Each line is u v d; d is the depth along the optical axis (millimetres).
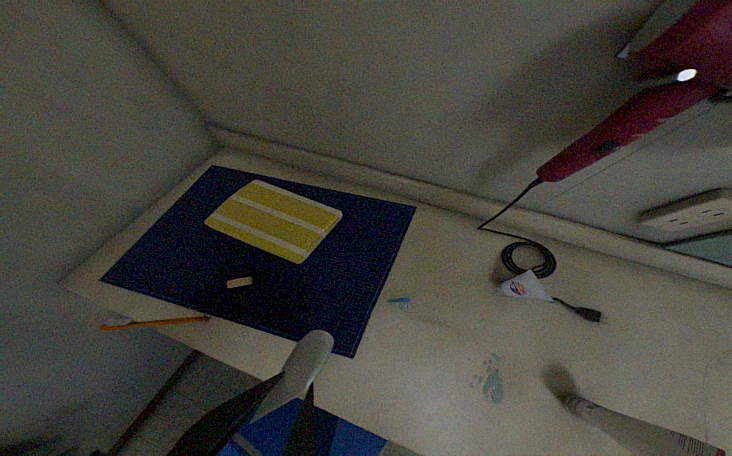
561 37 207
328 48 291
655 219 340
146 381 855
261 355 402
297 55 316
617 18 185
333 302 439
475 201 466
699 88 158
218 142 630
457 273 466
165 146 520
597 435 347
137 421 915
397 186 517
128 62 404
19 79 319
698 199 297
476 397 371
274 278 463
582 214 415
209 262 480
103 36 365
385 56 276
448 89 287
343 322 422
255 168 604
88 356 608
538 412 361
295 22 276
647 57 149
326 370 390
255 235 457
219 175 590
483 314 429
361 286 453
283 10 268
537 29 208
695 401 365
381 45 266
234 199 499
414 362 394
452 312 431
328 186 573
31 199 384
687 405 363
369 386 379
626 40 195
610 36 196
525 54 228
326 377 386
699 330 412
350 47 281
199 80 437
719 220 305
